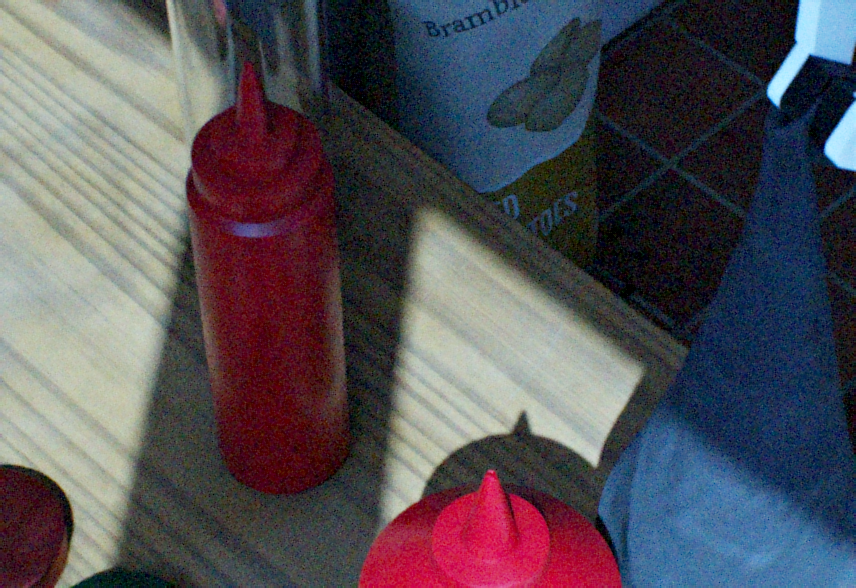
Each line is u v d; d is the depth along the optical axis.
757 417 0.676
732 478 0.691
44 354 1.005
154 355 1.004
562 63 2.001
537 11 1.936
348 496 0.953
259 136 0.832
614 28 2.448
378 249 1.042
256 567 0.931
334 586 0.925
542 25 1.946
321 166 0.846
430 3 1.880
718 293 0.684
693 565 0.720
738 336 0.666
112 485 0.959
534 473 0.960
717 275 2.238
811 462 0.687
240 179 0.835
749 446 0.682
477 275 1.031
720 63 2.429
